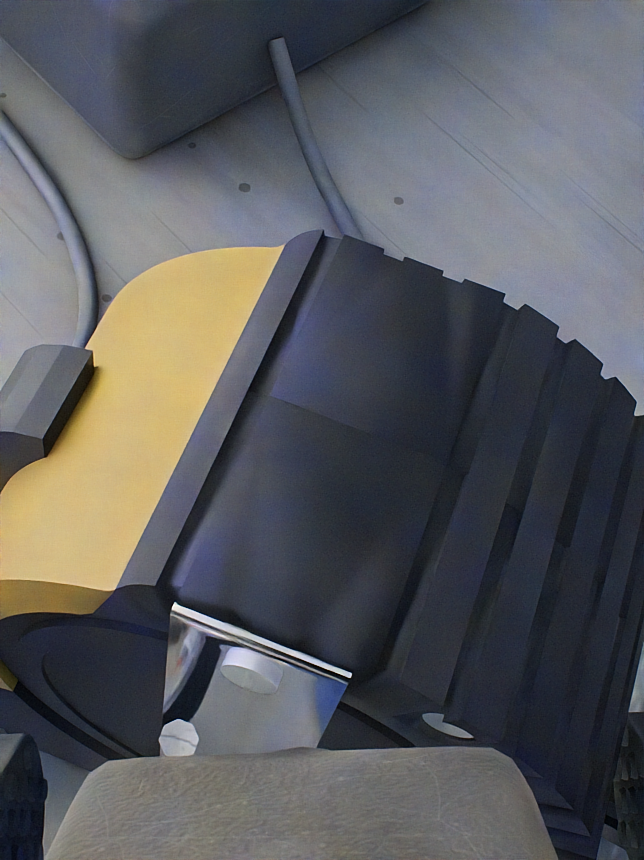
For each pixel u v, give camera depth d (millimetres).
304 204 227
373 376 111
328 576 100
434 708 100
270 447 106
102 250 214
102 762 156
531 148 243
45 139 226
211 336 119
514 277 225
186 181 226
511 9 264
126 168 225
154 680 122
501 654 103
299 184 229
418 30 256
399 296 116
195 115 220
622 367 218
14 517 117
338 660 97
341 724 113
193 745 69
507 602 105
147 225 219
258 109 238
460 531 105
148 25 192
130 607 104
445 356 113
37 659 129
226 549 100
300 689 102
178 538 101
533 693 104
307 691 101
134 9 189
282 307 114
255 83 226
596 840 114
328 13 226
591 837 114
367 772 63
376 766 63
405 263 118
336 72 246
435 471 107
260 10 210
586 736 110
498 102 249
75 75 211
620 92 256
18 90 231
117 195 221
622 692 119
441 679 98
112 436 116
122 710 136
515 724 103
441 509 106
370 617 99
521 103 249
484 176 237
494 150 241
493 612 103
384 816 58
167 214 221
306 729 110
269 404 108
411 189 233
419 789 60
